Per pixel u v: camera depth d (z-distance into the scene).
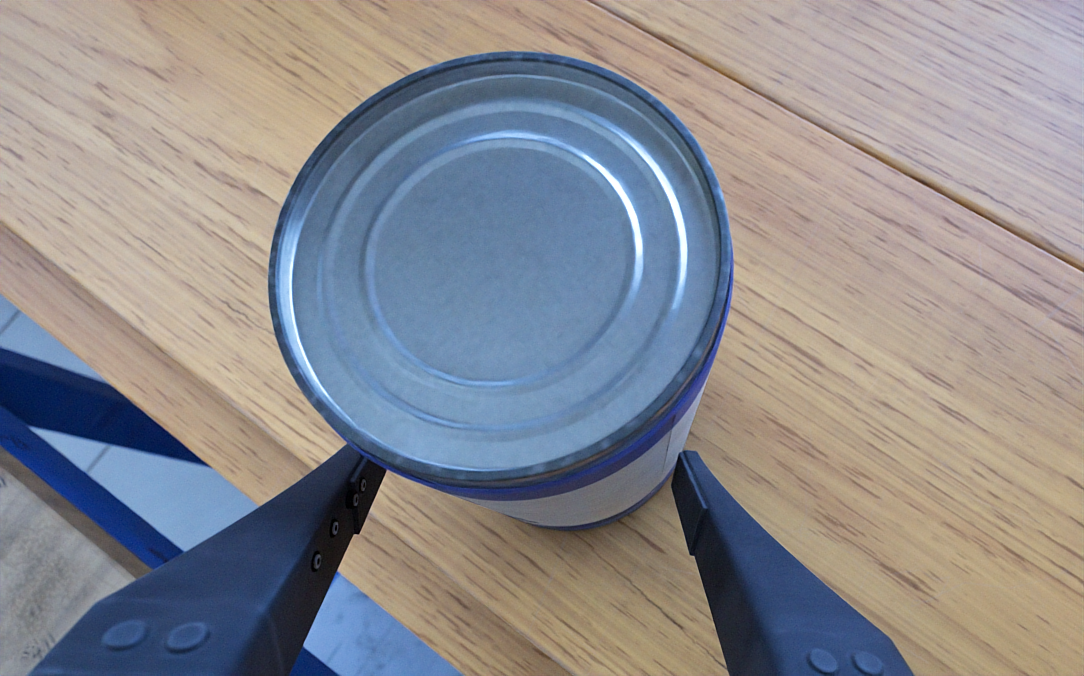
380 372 0.090
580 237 0.092
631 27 0.214
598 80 0.096
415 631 0.207
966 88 0.200
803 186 0.197
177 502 0.982
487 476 0.083
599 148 0.095
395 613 0.208
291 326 0.092
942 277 0.187
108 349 0.236
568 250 0.092
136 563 0.241
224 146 0.215
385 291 0.093
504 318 0.091
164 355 0.234
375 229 0.095
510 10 0.219
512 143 0.096
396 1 0.223
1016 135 0.195
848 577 0.171
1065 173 0.191
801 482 0.178
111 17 0.231
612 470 0.093
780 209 0.196
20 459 0.264
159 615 0.076
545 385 0.088
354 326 0.092
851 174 0.196
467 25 0.219
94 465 1.006
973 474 0.175
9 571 0.234
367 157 0.098
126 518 0.276
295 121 0.215
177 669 0.070
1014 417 0.177
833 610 0.096
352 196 0.096
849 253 0.191
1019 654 0.164
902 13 0.207
